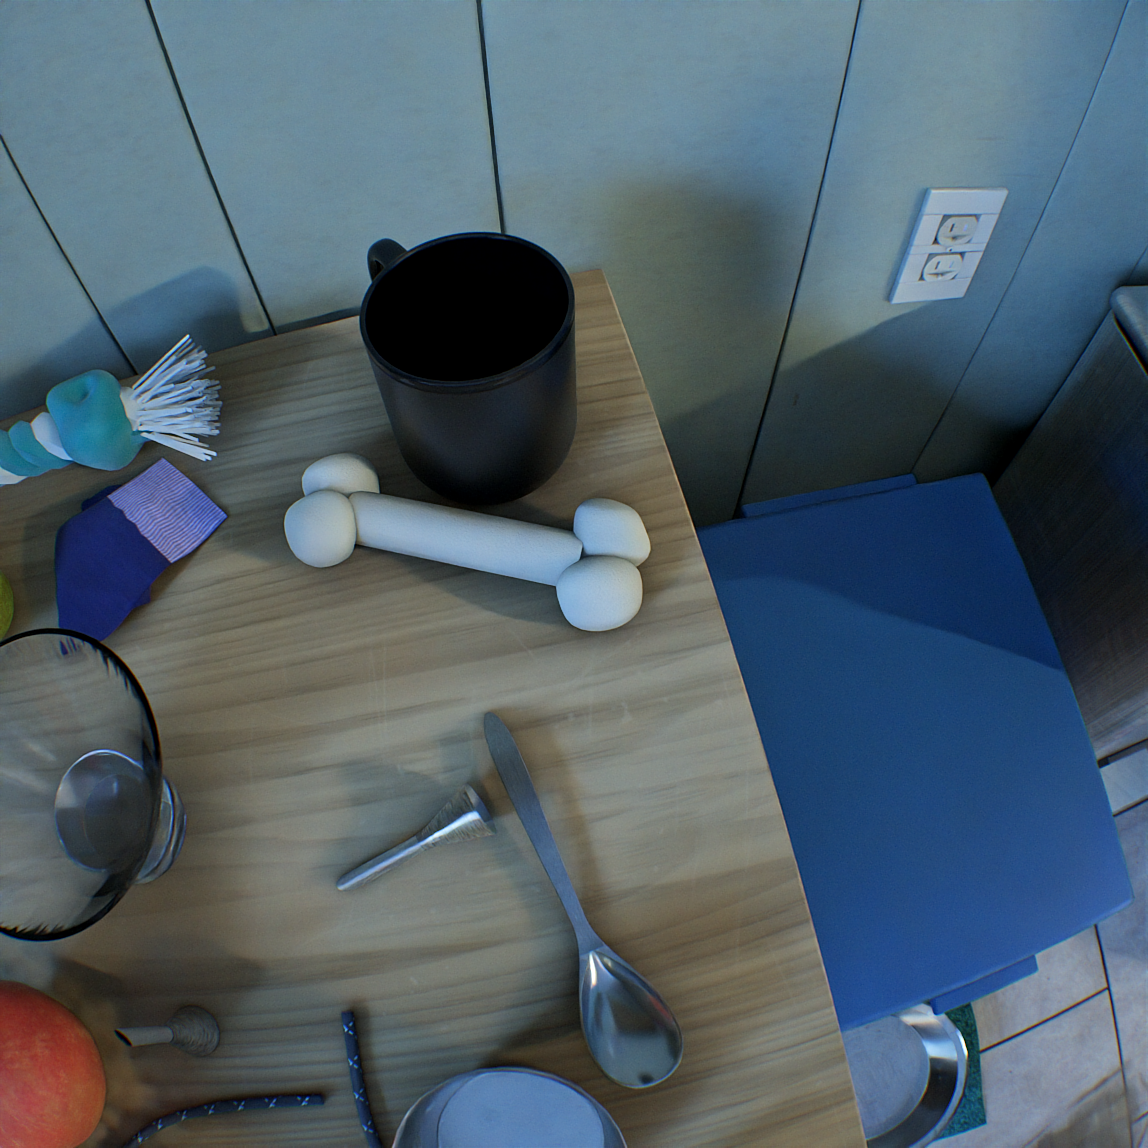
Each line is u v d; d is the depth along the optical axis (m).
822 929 0.503
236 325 0.488
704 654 0.373
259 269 0.453
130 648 0.381
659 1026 0.290
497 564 0.374
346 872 0.332
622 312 0.557
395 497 0.386
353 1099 0.285
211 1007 0.302
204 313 0.471
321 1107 0.283
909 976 0.482
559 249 0.494
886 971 0.485
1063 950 0.844
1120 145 0.455
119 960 0.310
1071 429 0.626
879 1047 0.807
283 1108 0.282
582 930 0.313
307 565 0.399
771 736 0.568
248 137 0.371
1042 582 0.714
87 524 0.397
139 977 0.306
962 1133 0.746
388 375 0.323
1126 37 0.366
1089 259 0.571
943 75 0.402
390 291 0.353
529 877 0.330
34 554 0.408
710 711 0.361
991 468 0.883
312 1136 0.276
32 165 0.338
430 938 0.319
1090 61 0.387
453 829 0.324
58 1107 0.226
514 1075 0.290
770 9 0.357
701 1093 0.284
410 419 0.344
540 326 0.389
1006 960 0.479
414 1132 0.250
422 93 0.375
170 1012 0.300
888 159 0.462
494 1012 0.304
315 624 0.385
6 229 0.366
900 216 0.510
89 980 0.304
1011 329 0.647
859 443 0.775
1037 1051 0.785
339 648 0.379
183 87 0.332
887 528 0.639
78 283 0.419
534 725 0.361
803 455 0.775
